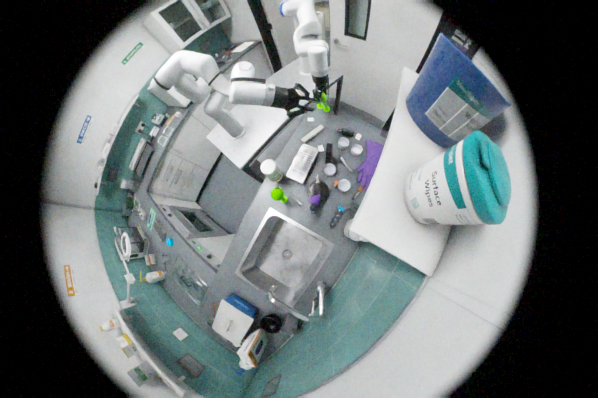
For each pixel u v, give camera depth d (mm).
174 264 846
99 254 488
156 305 648
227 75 1145
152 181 1077
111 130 578
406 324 155
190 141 1302
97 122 414
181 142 1202
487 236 76
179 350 453
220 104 551
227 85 375
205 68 274
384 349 152
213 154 1735
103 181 749
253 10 572
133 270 725
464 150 65
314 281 674
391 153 207
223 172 1905
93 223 589
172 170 1267
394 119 210
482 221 58
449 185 92
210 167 1809
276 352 629
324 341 354
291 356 444
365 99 1272
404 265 269
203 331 732
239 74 293
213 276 780
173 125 1055
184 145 1257
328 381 176
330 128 746
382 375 100
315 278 675
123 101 587
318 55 343
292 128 1439
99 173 598
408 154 199
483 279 57
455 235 153
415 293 182
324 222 699
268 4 540
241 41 1109
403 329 152
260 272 873
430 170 126
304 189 735
